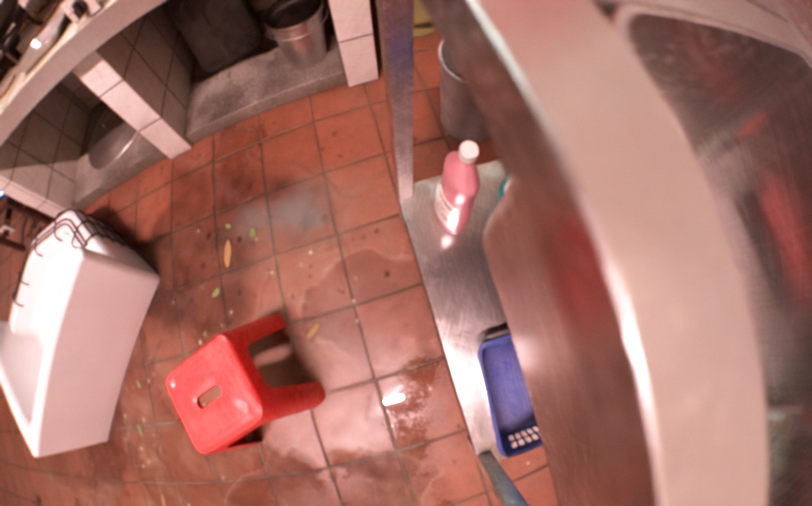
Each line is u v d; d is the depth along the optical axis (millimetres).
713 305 53
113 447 659
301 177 913
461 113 815
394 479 705
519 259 212
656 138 64
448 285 697
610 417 62
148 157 882
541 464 714
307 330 802
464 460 721
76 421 520
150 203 890
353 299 823
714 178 290
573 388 170
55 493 538
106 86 535
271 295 822
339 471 707
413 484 702
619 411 58
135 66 609
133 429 689
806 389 161
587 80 67
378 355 790
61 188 773
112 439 667
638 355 51
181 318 794
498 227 240
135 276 710
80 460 619
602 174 60
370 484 699
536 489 694
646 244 56
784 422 182
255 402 513
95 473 616
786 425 176
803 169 157
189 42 806
